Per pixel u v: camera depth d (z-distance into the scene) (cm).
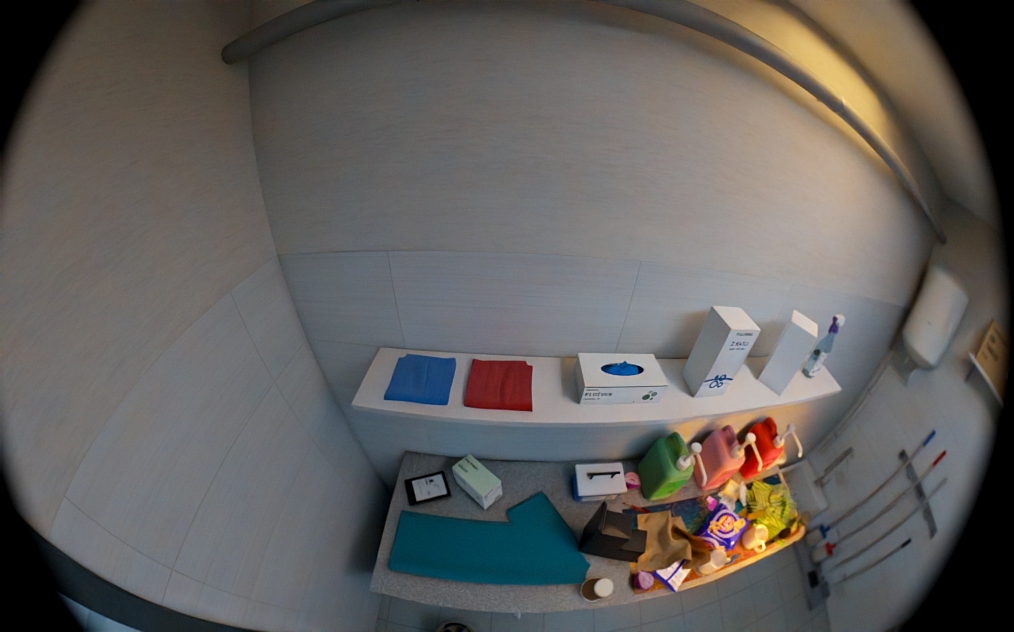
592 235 61.6
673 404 64.9
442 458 114.6
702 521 81.0
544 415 64.5
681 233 58.9
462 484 100.4
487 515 94.1
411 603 113.3
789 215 50.9
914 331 41.9
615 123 48.0
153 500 22.0
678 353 78.3
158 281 31.3
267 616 37.2
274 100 45.5
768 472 90.3
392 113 49.4
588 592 63.4
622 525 70.6
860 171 35.7
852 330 67.3
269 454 62.2
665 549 73.9
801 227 51.7
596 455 110.8
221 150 41.4
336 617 68.7
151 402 28.2
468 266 67.8
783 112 37.2
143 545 14.6
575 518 91.8
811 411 98.5
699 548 67.8
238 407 53.2
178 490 29.4
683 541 71.2
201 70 26.7
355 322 79.4
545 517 92.2
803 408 96.2
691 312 70.2
